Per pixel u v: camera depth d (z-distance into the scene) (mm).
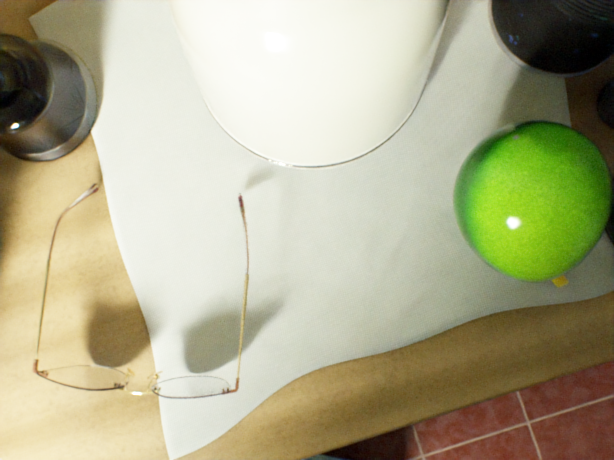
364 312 387
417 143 392
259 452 386
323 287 389
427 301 386
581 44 341
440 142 392
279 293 390
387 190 391
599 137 388
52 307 397
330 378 386
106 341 394
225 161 397
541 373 381
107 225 399
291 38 238
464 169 323
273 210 394
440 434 1260
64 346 395
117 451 390
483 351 383
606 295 382
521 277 335
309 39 238
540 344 382
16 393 395
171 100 401
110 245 398
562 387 1255
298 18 229
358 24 236
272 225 393
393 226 390
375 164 393
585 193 291
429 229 389
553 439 1250
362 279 389
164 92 402
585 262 383
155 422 390
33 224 401
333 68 249
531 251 306
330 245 391
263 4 225
